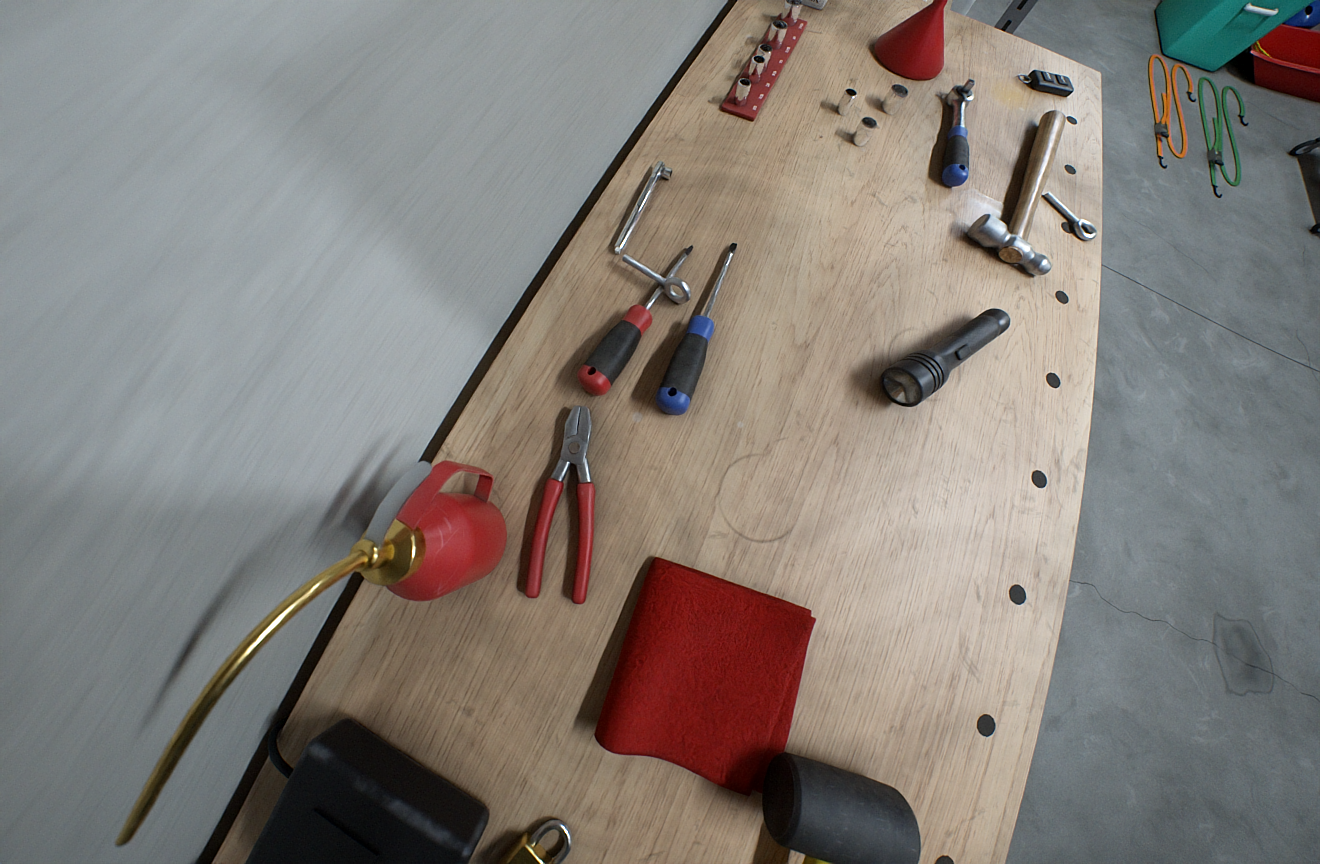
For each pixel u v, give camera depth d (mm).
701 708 274
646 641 276
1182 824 921
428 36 191
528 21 247
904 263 398
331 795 222
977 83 490
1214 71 1907
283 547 247
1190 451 1242
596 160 431
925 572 312
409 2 173
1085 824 925
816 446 342
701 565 313
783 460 338
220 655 225
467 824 234
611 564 312
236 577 219
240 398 184
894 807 229
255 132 142
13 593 122
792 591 308
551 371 358
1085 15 2015
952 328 377
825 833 214
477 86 236
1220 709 1004
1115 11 2046
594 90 361
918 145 449
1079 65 515
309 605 294
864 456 340
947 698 285
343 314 222
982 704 283
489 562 284
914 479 334
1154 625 1076
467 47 215
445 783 257
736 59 487
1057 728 999
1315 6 1933
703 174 427
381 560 196
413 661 289
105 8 93
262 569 236
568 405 349
